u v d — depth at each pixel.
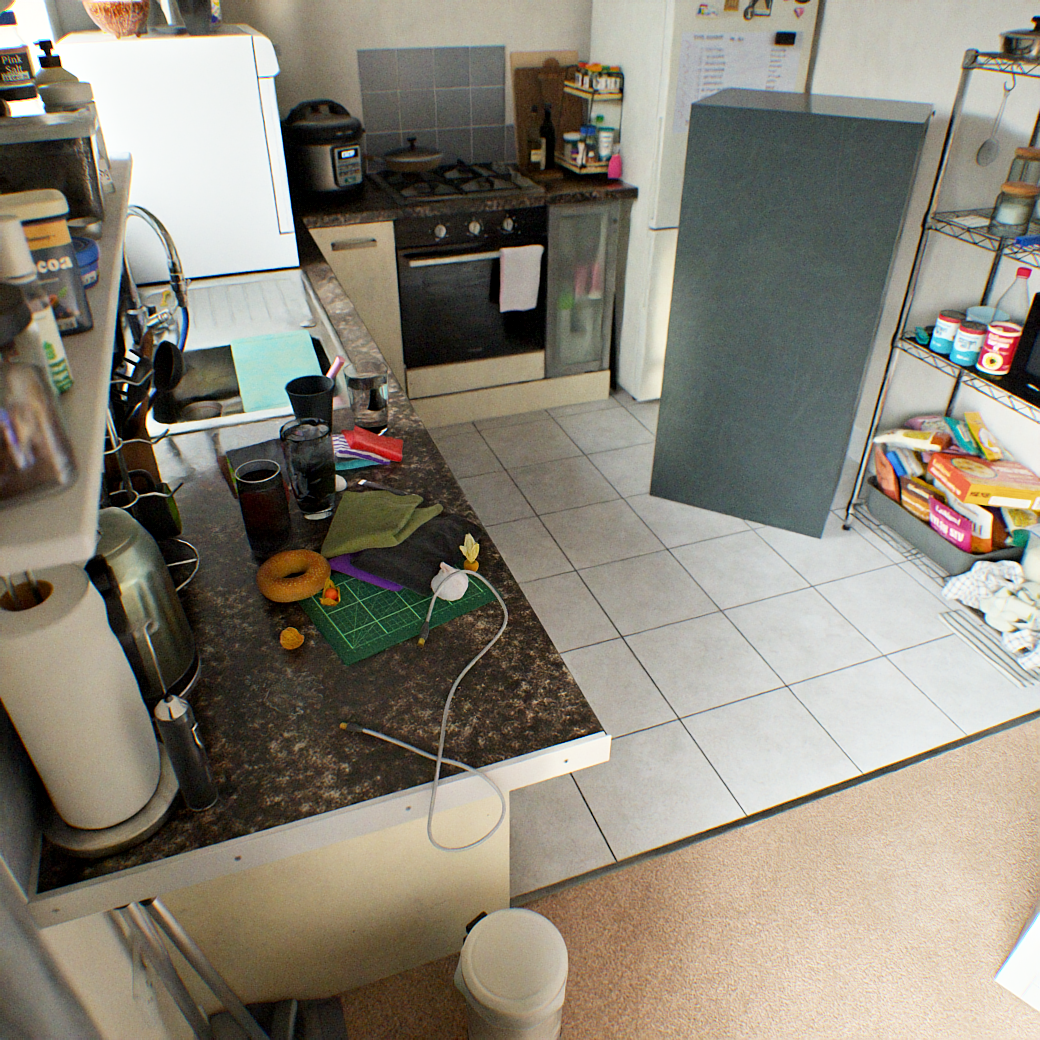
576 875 1.787
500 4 3.250
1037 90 2.269
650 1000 1.567
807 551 2.769
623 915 1.711
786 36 2.920
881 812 1.918
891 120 2.110
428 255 3.087
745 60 2.941
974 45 2.424
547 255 3.262
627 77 3.136
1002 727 2.127
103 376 0.622
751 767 2.029
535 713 0.976
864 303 2.373
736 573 2.670
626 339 3.586
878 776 2.003
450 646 1.070
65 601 0.703
